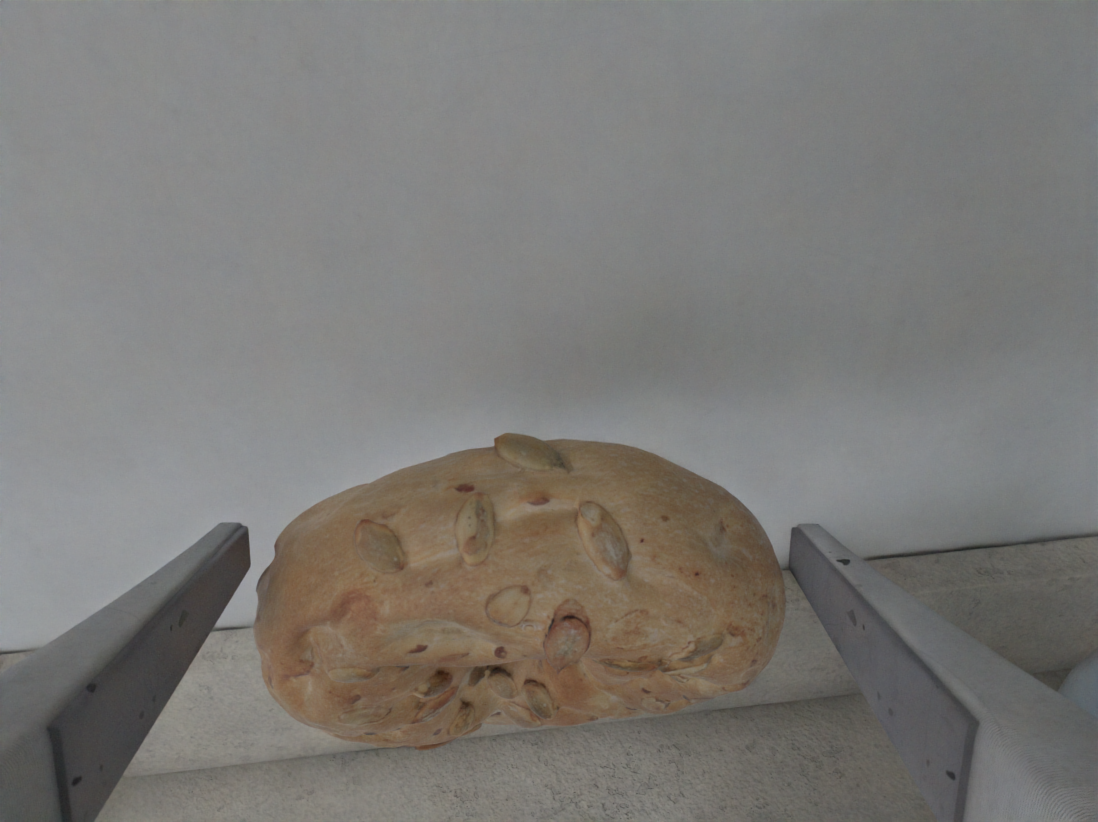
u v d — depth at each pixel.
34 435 0.267
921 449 0.311
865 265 0.255
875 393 0.290
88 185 0.216
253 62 0.200
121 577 0.314
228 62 0.200
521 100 0.212
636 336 0.264
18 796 0.084
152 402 0.263
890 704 0.112
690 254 0.247
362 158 0.218
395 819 0.353
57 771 0.091
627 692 0.170
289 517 0.302
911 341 0.276
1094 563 0.341
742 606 0.138
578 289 0.251
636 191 0.232
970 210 0.246
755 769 0.362
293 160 0.217
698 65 0.211
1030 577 0.338
